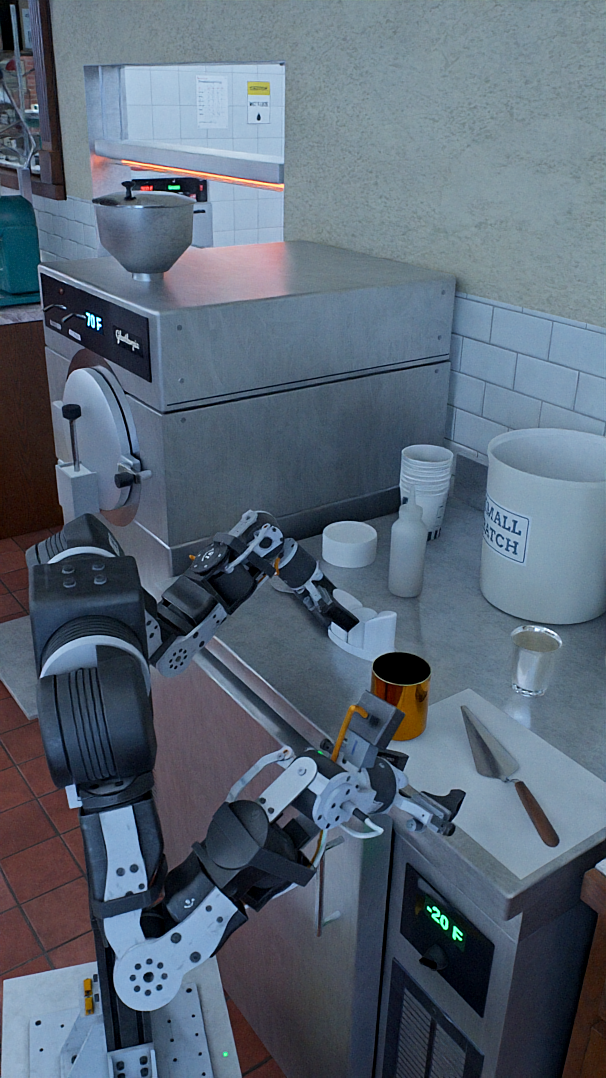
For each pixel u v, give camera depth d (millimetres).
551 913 1086
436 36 1771
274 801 835
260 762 880
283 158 2463
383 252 2045
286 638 1462
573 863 1058
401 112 1896
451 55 1752
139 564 1802
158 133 6025
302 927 1393
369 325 1746
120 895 797
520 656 1306
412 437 1924
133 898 796
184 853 1750
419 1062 1317
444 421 1962
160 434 1579
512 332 1792
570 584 1477
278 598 1577
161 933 825
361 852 1194
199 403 1591
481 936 1112
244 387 1633
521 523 1459
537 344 1748
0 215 3415
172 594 1273
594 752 1223
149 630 1185
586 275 1621
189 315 1517
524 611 1519
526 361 1781
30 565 1050
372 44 1918
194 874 821
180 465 1616
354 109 2011
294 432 1736
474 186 1783
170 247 1652
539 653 1286
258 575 1327
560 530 1434
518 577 1500
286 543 1361
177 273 1789
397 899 1261
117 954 797
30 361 3562
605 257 1580
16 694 1796
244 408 1650
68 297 1764
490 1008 1139
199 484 1654
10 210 3434
